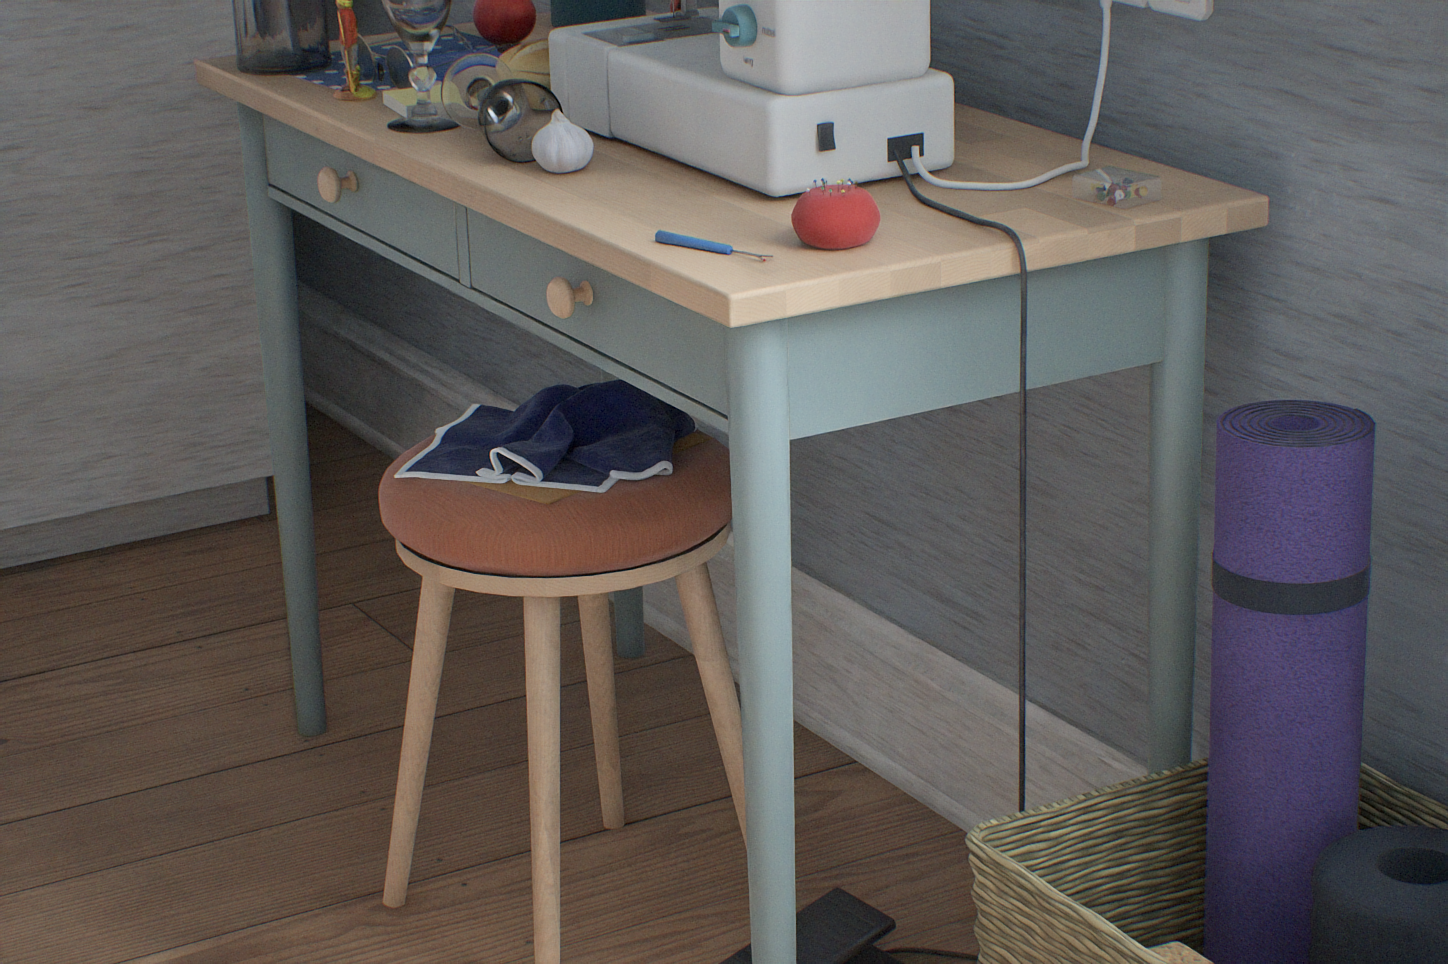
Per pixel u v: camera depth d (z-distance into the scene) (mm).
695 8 2702
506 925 2864
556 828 2688
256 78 2980
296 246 4422
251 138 3073
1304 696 2265
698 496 2657
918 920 2847
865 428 3088
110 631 3609
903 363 2321
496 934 2847
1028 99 2723
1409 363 2342
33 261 3671
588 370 3636
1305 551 2227
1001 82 2755
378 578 3749
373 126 2754
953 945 2798
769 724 2342
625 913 2879
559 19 3162
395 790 3158
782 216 2391
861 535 3137
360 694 3403
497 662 3479
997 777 2962
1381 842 2219
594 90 2662
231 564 3813
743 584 2310
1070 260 2324
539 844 2686
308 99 2877
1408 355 2342
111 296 3733
